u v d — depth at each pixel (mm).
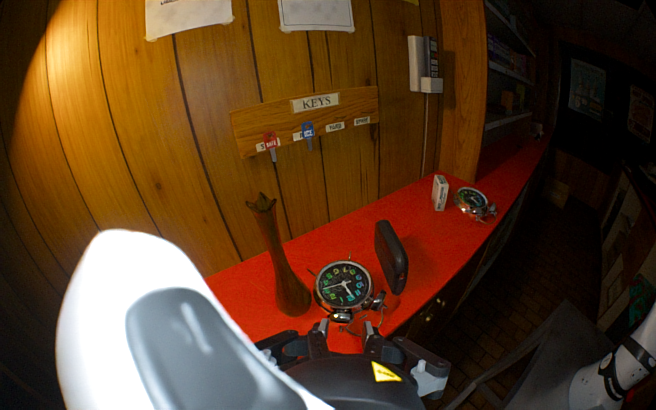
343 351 314
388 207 643
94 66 179
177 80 288
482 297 1173
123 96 241
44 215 192
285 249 541
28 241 162
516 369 688
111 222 306
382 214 618
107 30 161
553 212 1677
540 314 892
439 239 502
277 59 364
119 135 265
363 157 586
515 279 1198
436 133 724
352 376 61
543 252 1301
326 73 428
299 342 148
